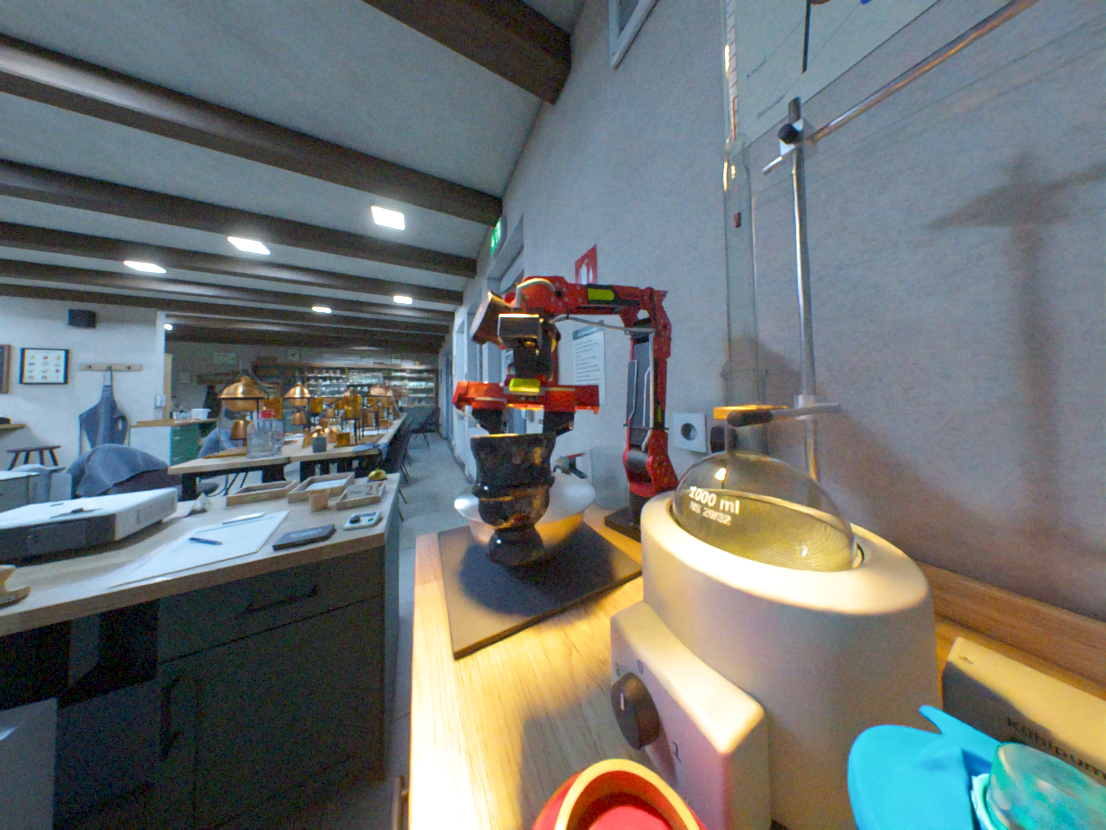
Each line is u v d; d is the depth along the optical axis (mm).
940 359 327
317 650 745
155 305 3873
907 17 347
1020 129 283
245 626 677
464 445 3919
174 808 614
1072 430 261
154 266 2912
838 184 406
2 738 474
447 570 396
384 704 809
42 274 2867
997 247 294
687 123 633
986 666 207
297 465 4605
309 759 729
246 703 679
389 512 936
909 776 92
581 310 477
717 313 571
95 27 1071
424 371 8837
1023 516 282
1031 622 264
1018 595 275
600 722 216
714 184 576
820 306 424
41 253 2676
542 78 1147
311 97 1336
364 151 1635
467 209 1946
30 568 656
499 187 1940
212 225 2059
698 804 151
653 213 726
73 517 716
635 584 370
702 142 600
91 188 1789
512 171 1803
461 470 4101
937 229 328
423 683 248
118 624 977
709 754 145
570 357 1127
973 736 91
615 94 865
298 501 1045
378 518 875
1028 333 279
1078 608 258
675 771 165
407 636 1283
